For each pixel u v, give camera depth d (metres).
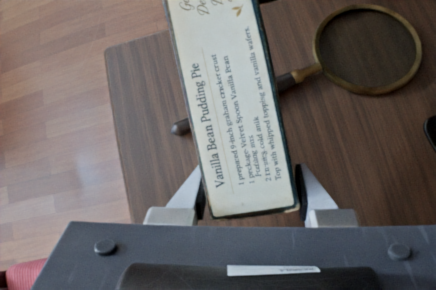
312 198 0.135
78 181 1.150
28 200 1.171
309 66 0.266
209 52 0.133
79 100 1.214
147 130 0.290
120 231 0.109
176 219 0.124
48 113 1.227
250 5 0.129
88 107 1.201
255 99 0.132
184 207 0.133
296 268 0.082
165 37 0.305
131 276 0.080
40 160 1.194
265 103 0.132
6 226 1.167
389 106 0.259
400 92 0.259
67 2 1.325
